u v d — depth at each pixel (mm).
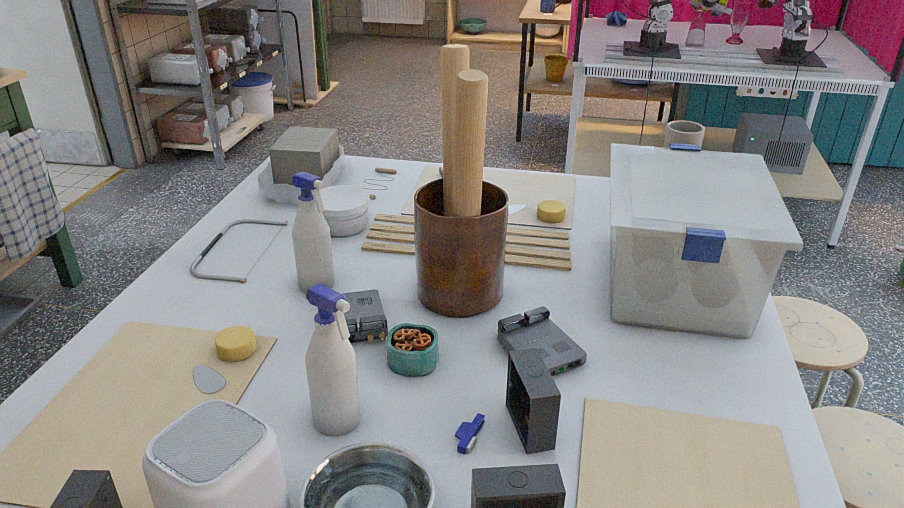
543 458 995
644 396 1107
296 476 966
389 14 6094
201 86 3531
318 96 4710
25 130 2441
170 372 1147
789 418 1066
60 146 3755
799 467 983
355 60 5638
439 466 982
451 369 1162
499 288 1309
